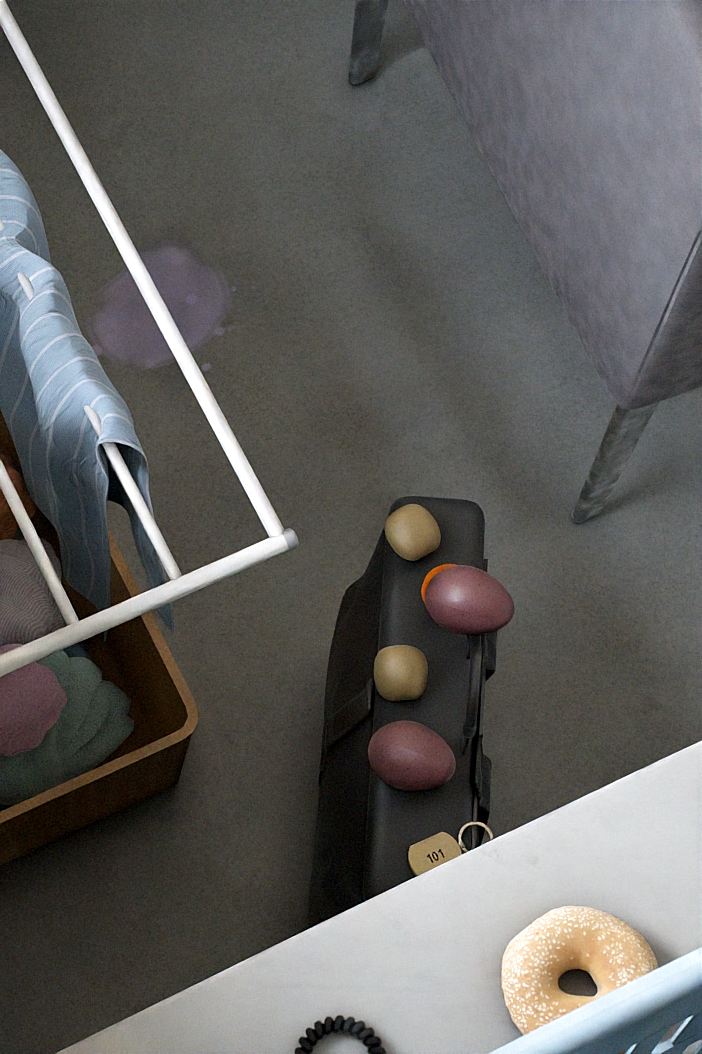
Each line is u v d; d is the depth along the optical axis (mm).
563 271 1828
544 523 2125
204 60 2334
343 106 2317
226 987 1013
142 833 1979
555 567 2106
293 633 2067
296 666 2053
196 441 2148
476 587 1539
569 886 1040
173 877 1963
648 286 1660
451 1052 1005
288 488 2130
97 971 1925
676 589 2101
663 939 1031
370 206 2268
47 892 1953
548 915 1012
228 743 2018
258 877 1966
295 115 2311
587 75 1622
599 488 2044
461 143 2304
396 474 2141
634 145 1586
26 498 1976
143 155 2283
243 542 2104
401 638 1626
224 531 2108
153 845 1975
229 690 2040
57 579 1280
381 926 1028
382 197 2273
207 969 1929
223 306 2212
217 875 1965
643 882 1042
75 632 1263
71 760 1881
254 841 1980
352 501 2127
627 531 2125
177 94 2315
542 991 995
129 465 1459
